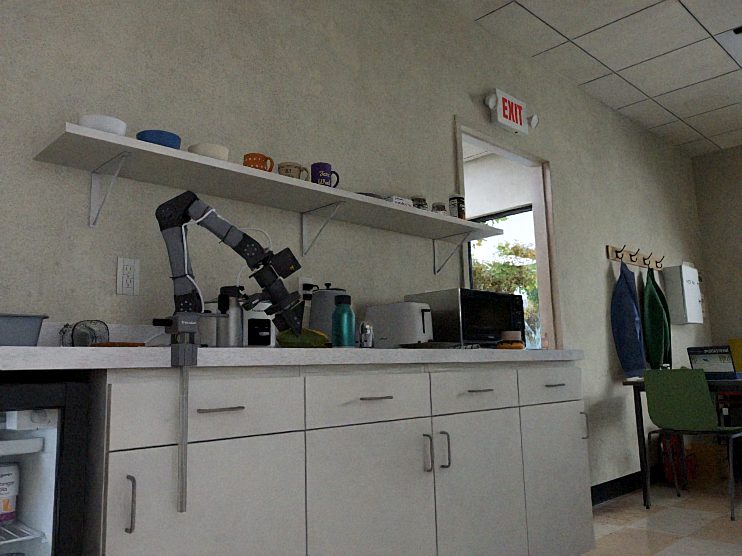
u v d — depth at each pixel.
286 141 2.457
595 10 3.452
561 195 4.023
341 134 2.678
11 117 1.758
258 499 1.453
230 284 2.192
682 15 3.528
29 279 1.737
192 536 1.328
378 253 2.745
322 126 2.605
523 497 2.209
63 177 1.838
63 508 1.164
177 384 1.349
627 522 3.349
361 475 1.687
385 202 2.404
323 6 2.703
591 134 4.465
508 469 2.168
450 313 2.479
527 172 5.424
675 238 5.400
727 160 5.763
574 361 2.640
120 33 2.023
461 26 3.451
